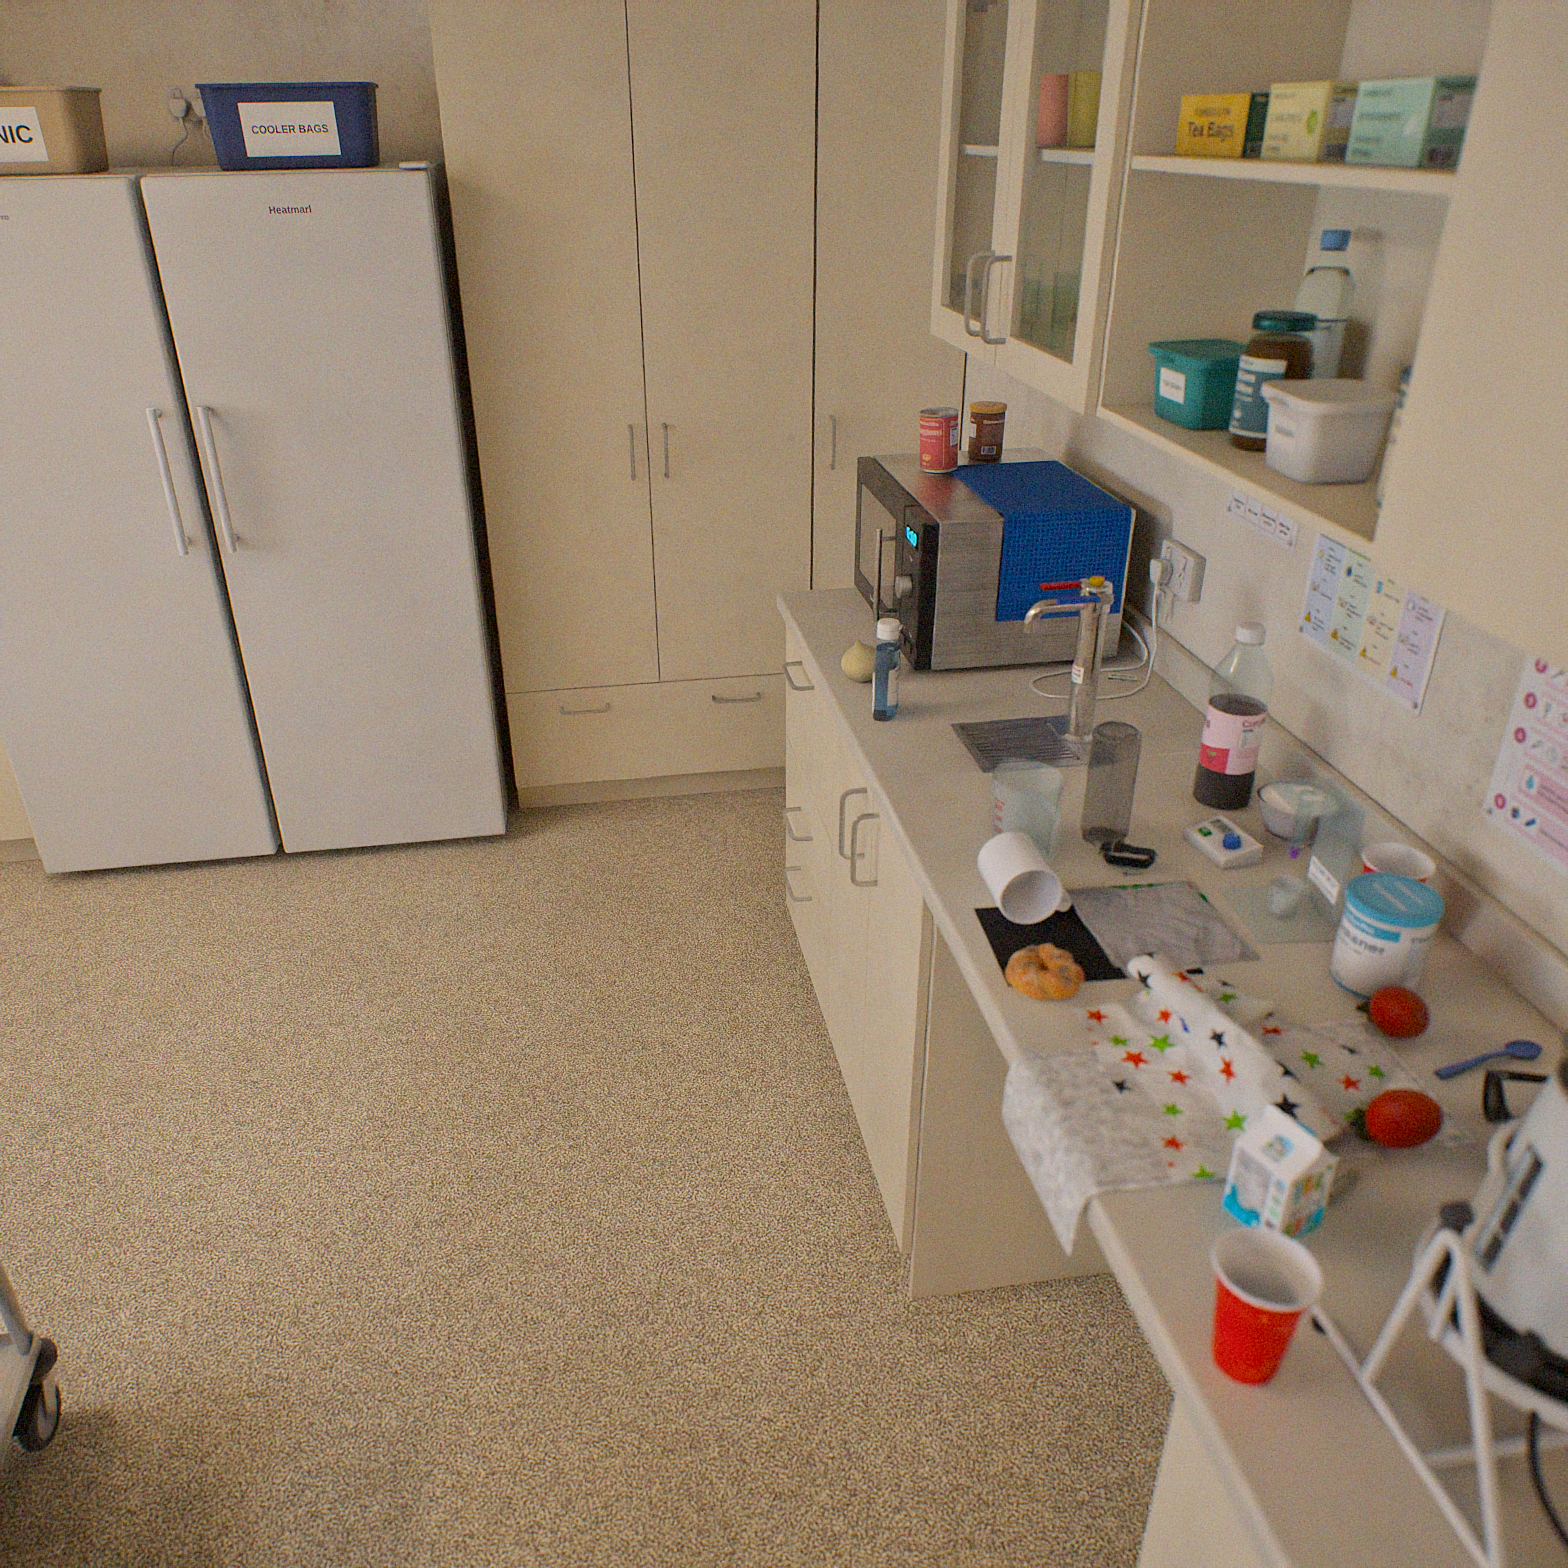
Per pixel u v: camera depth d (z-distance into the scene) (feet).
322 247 9.126
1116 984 4.875
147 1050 9.162
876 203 10.033
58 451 9.498
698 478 10.841
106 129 10.492
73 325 9.121
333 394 9.598
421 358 9.572
